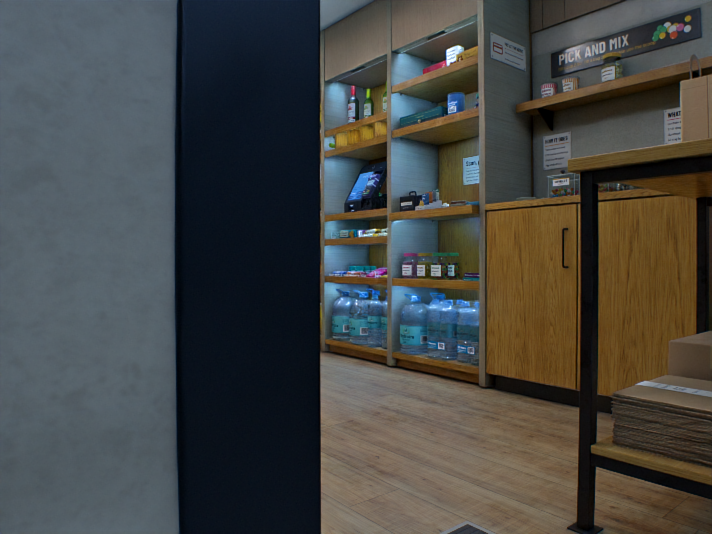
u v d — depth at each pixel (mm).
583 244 1208
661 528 1204
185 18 106
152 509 104
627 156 1107
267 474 119
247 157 115
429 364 2897
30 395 91
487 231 2564
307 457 125
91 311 98
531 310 2377
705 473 1012
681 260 1887
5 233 89
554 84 2634
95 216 98
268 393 119
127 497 101
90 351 97
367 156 3739
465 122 2811
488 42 2618
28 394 91
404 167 3189
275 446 120
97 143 98
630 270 2032
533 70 2827
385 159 3756
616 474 1531
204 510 109
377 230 3327
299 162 124
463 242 3214
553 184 2508
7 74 89
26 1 90
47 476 93
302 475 124
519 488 1451
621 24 2472
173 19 107
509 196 2722
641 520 1247
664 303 1933
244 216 115
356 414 2183
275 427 120
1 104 88
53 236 94
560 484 1471
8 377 89
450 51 2926
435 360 2862
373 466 1622
